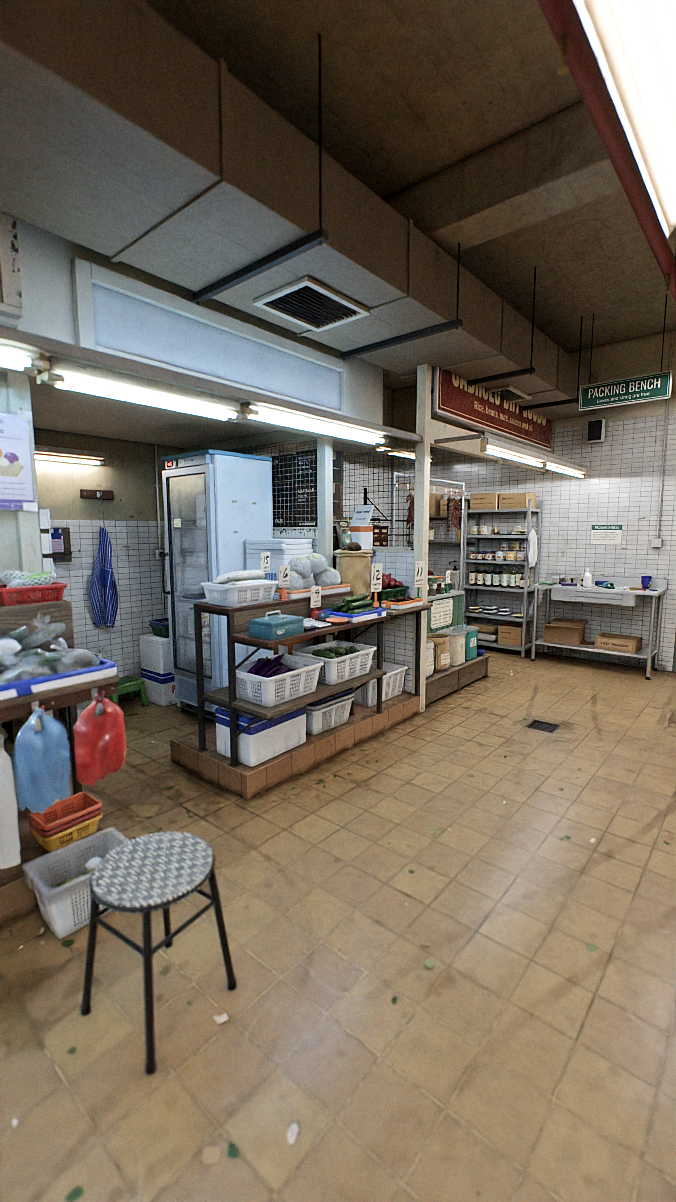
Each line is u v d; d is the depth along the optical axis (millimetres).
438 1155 1215
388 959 1771
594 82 1784
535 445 5484
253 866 2265
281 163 2007
